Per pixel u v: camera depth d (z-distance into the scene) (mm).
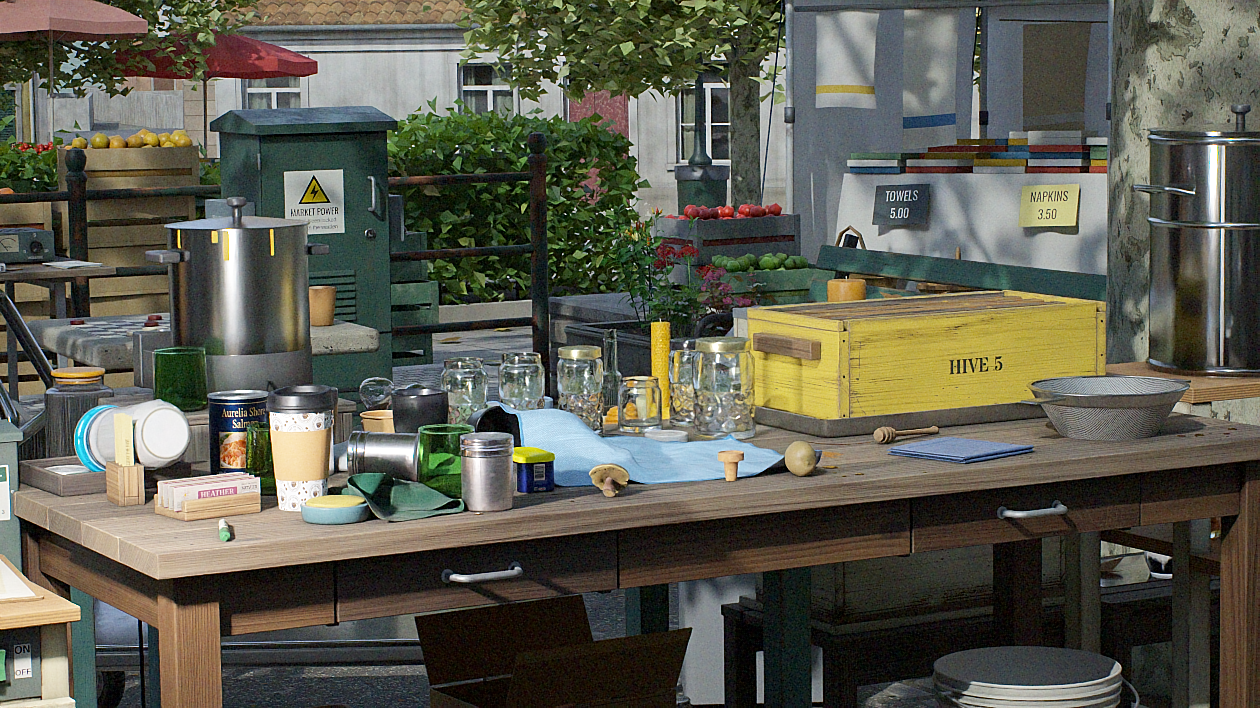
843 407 4461
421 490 3879
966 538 4168
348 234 9408
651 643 4911
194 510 3770
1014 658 4691
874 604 5159
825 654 5125
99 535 3720
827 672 5123
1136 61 6510
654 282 9514
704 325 8582
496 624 5139
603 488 3903
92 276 9774
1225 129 4829
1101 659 4615
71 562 3971
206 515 3781
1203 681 4792
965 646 5241
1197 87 6430
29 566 4094
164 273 9898
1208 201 4824
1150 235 4957
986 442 4284
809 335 4517
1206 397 4735
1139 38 6500
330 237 9379
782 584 4904
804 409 4543
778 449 4321
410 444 4038
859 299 5185
